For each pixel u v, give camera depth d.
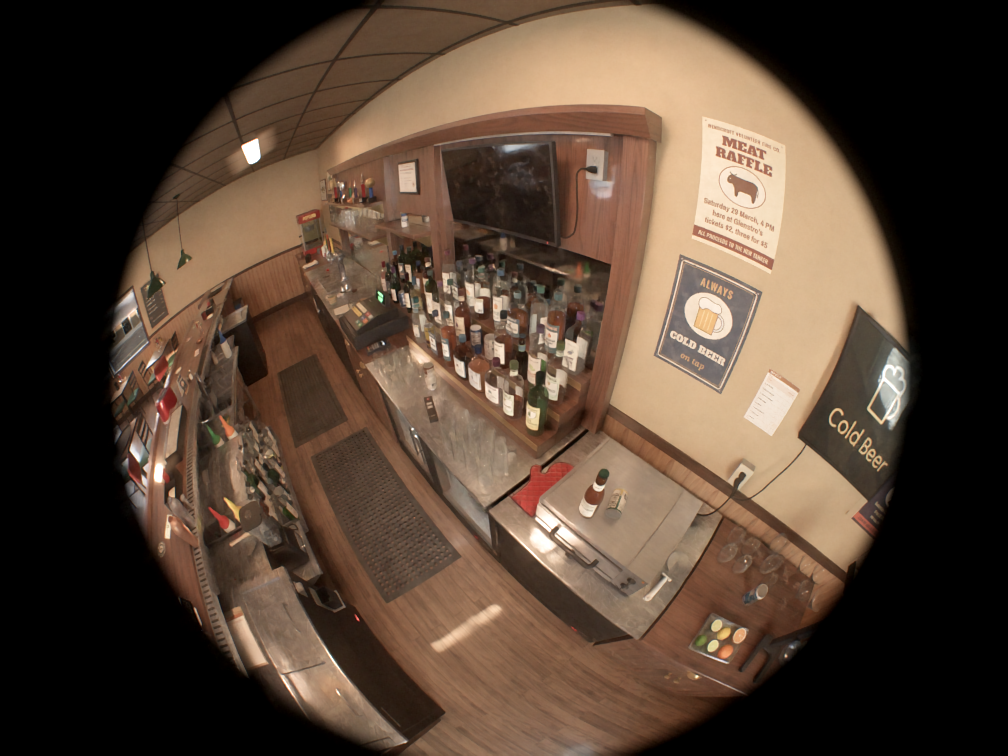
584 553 0.904
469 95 1.101
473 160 1.143
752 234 0.623
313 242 4.637
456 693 1.011
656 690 0.890
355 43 0.547
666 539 0.830
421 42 0.755
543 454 1.368
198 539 0.635
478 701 0.970
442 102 1.248
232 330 2.599
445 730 0.732
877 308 0.309
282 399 2.898
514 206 1.149
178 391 1.369
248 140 1.257
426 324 1.768
